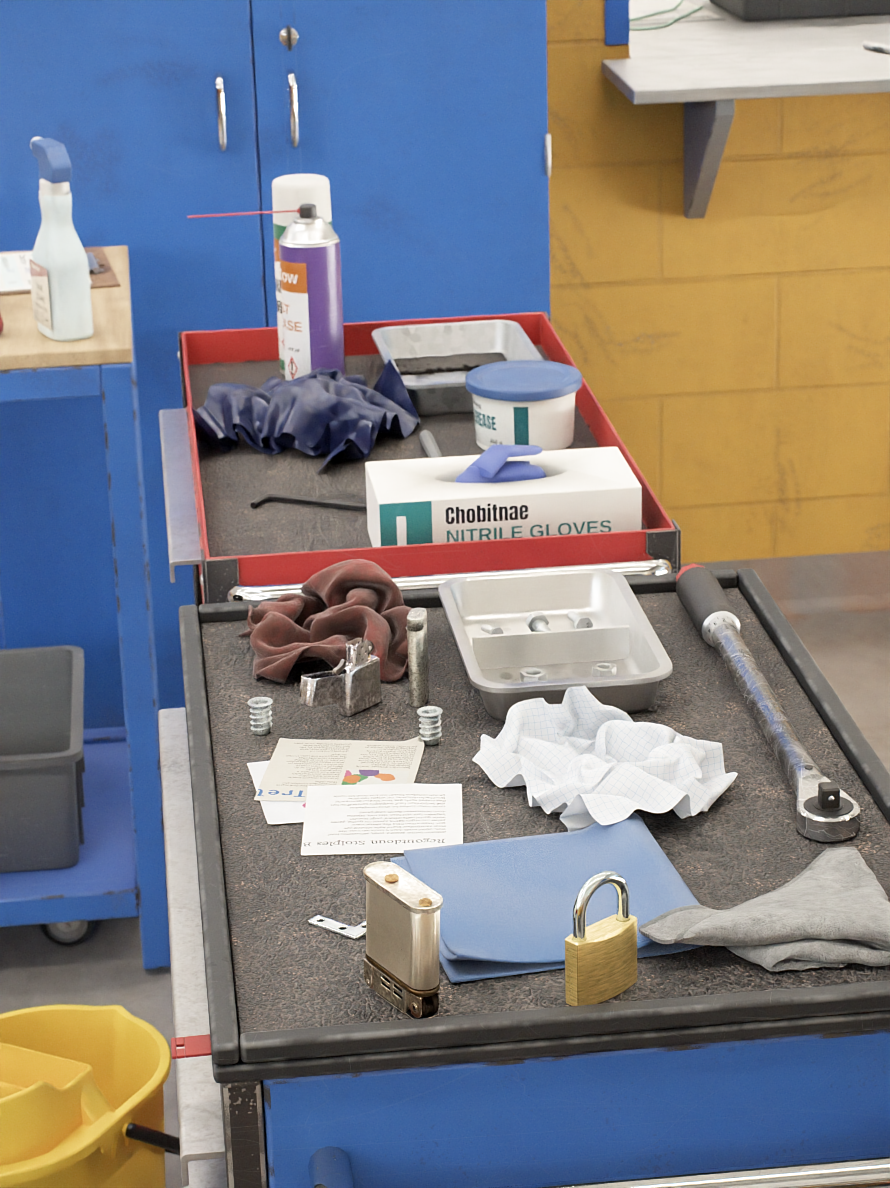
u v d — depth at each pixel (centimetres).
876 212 457.5
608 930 161.4
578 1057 159.7
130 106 392.6
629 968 163.1
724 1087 161.5
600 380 461.9
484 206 403.5
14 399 331.4
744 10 475.3
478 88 397.5
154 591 417.9
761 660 212.1
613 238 453.8
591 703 194.2
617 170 450.0
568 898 173.1
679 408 465.2
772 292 460.1
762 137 450.9
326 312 298.8
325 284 297.8
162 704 424.3
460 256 405.6
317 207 305.5
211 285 402.8
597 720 195.3
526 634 210.6
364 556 244.9
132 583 341.0
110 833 373.4
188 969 182.4
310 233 296.2
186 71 391.9
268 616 214.1
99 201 396.7
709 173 438.7
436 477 253.9
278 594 235.3
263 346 318.6
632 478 251.4
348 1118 159.3
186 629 218.7
